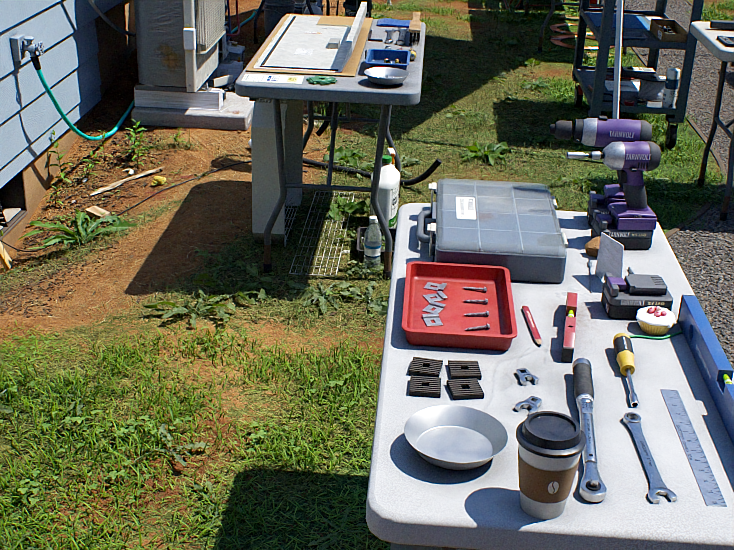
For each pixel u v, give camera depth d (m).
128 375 3.156
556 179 4.843
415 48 3.981
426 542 1.402
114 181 4.978
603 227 2.229
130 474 2.707
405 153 5.215
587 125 2.287
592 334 1.889
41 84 4.794
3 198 4.734
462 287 2.042
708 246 4.254
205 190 4.673
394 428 1.586
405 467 1.495
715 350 1.730
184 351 3.289
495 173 4.986
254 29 7.303
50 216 4.787
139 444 2.778
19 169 4.601
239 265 3.841
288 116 4.400
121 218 4.531
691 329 1.863
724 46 4.213
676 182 4.959
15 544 2.412
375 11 8.604
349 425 2.952
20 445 2.809
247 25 7.924
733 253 4.190
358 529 2.531
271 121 3.849
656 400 1.687
